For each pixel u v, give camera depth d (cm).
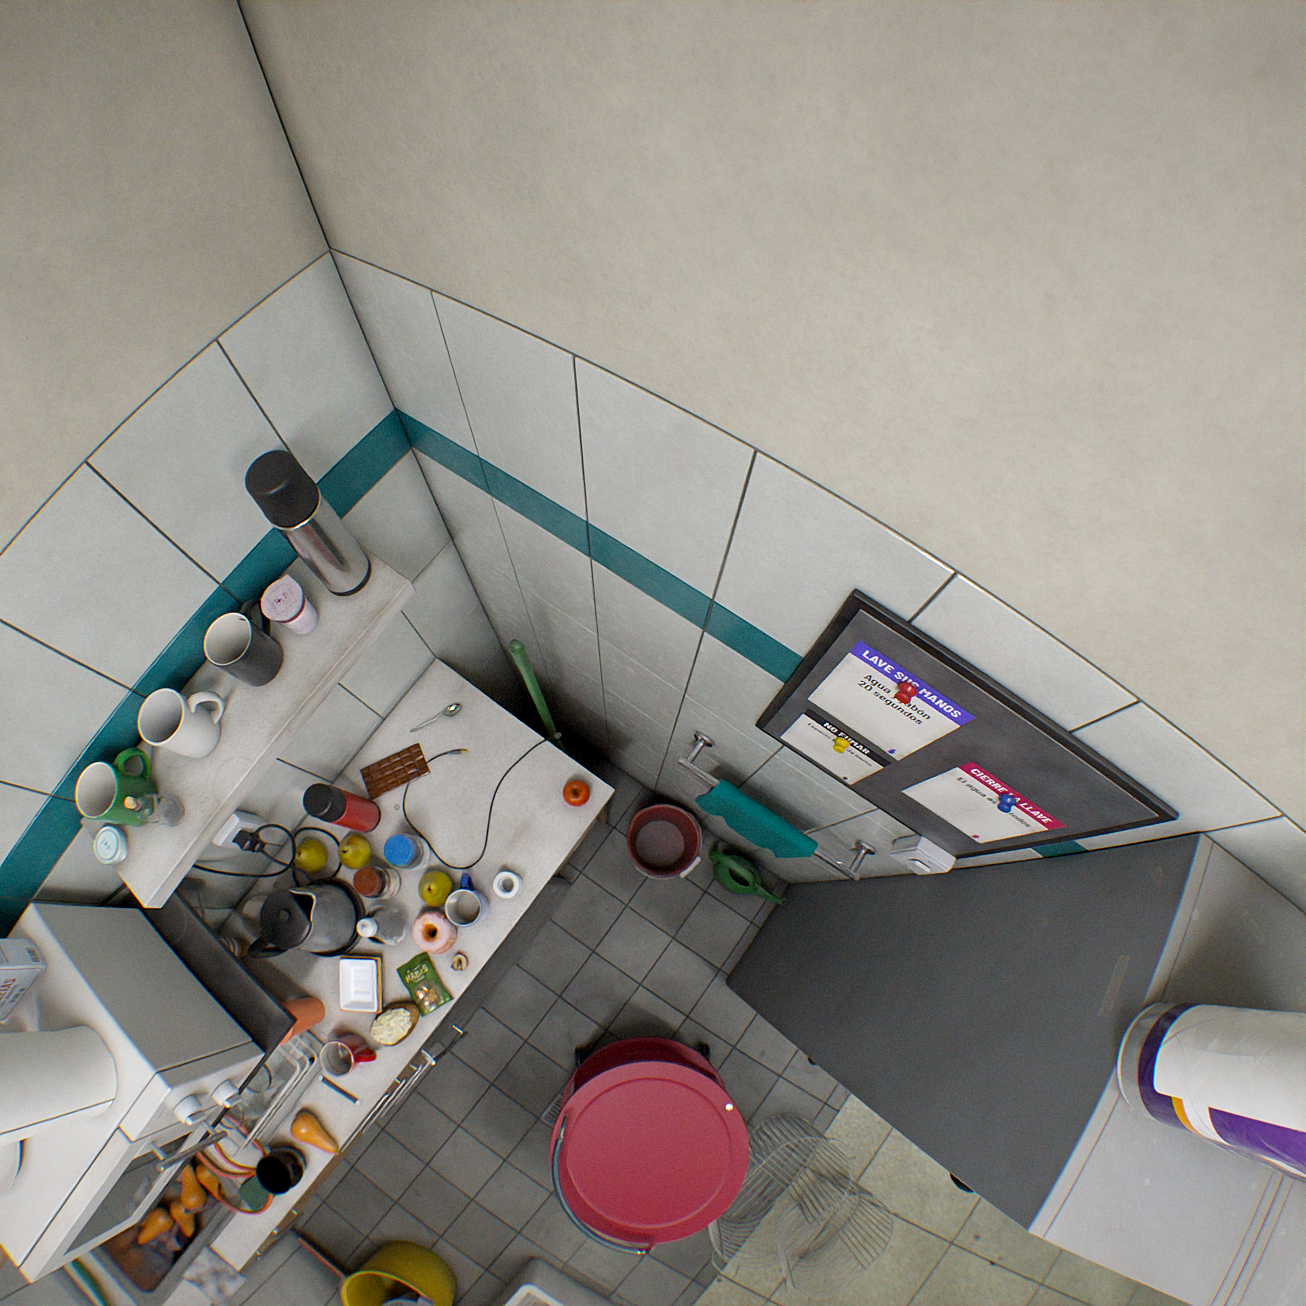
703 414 54.0
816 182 30.7
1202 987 43.7
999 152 23.3
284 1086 114.5
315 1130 107.7
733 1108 143.2
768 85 27.2
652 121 32.9
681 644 99.3
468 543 126.5
